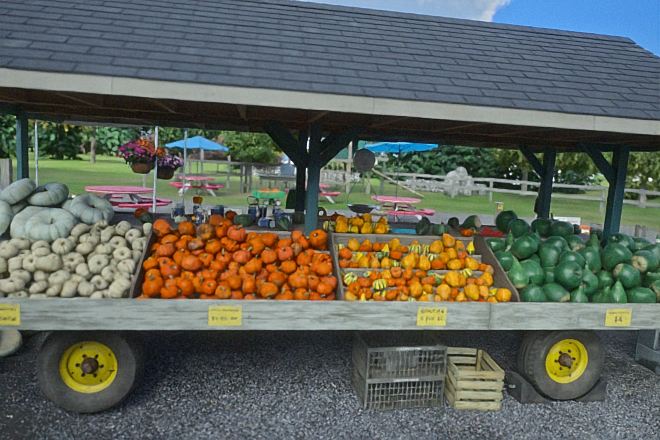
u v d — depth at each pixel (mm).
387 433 3116
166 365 3928
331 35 3406
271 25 3403
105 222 3472
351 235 3834
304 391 3621
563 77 3334
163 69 2557
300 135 4575
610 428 3338
